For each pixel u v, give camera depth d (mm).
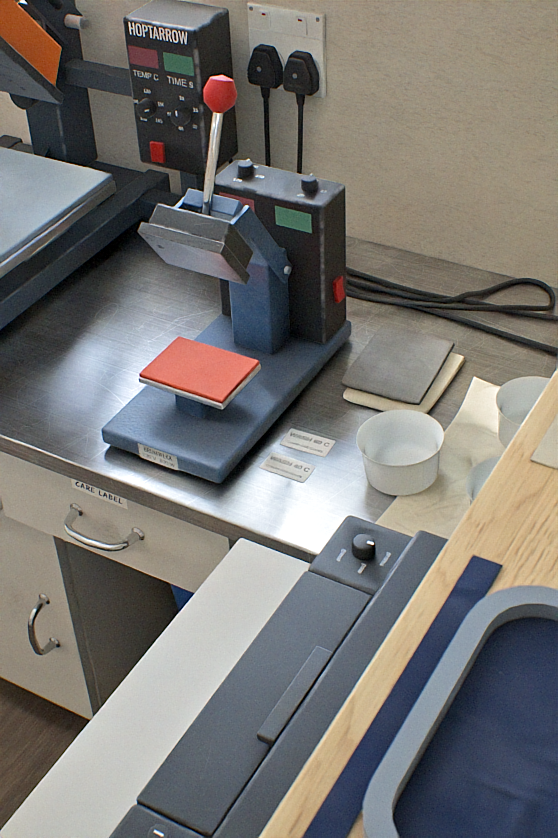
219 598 1266
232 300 1526
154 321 1676
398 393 1486
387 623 1010
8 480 1581
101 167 1942
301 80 1682
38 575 1725
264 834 491
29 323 1685
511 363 1565
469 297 1689
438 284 1719
